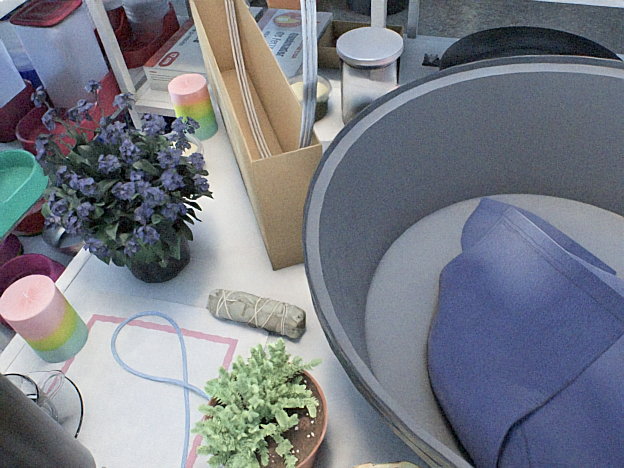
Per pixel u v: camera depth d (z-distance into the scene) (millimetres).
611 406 549
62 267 1348
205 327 674
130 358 650
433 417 559
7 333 1280
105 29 1161
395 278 686
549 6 2768
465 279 653
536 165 740
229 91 1039
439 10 2813
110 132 594
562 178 741
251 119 970
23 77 1317
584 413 544
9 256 1407
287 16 1426
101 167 556
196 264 748
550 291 638
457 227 738
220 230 789
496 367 562
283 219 661
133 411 603
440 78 661
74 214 614
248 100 964
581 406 550
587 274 630
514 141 723
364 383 382
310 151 595
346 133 596
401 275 689
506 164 743
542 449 492
